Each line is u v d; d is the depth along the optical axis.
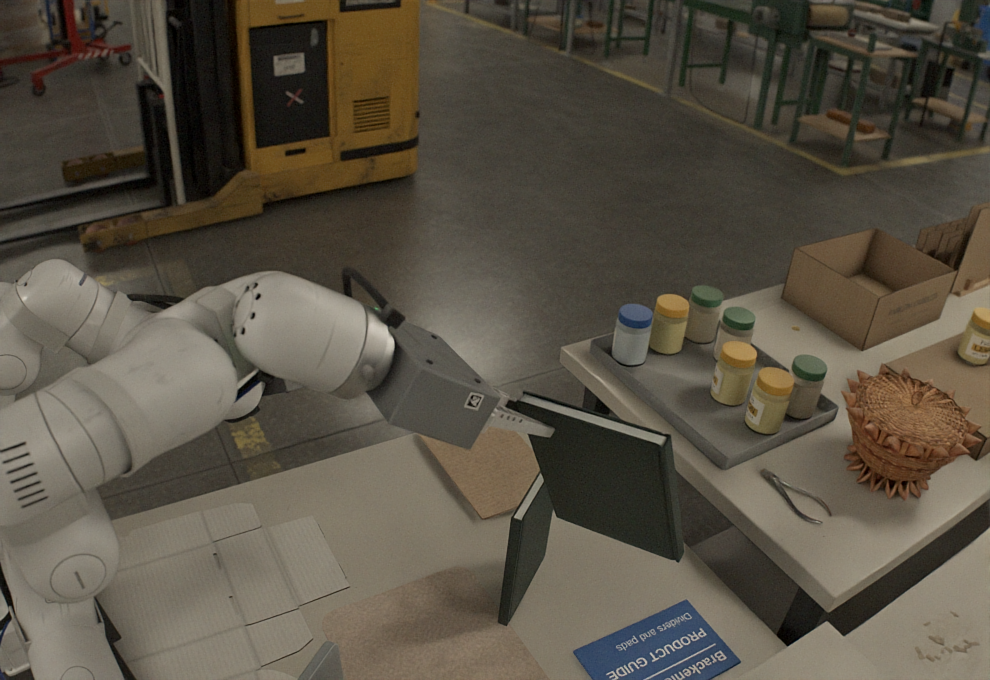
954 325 1.668
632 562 1.191
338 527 1.225
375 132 4.267
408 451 1.389
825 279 1.599
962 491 1.194
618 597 1.132
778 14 5.381
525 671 1.014
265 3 3.587
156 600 1.068
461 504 1.285
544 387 2.935
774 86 7.301
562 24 7.702
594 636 1.070
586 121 5.788
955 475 1.228
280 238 3.886
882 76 6.995
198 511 1.227
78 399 0.491
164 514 1.218
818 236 4.265
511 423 0.697
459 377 0.627
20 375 0.758
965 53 5.985
